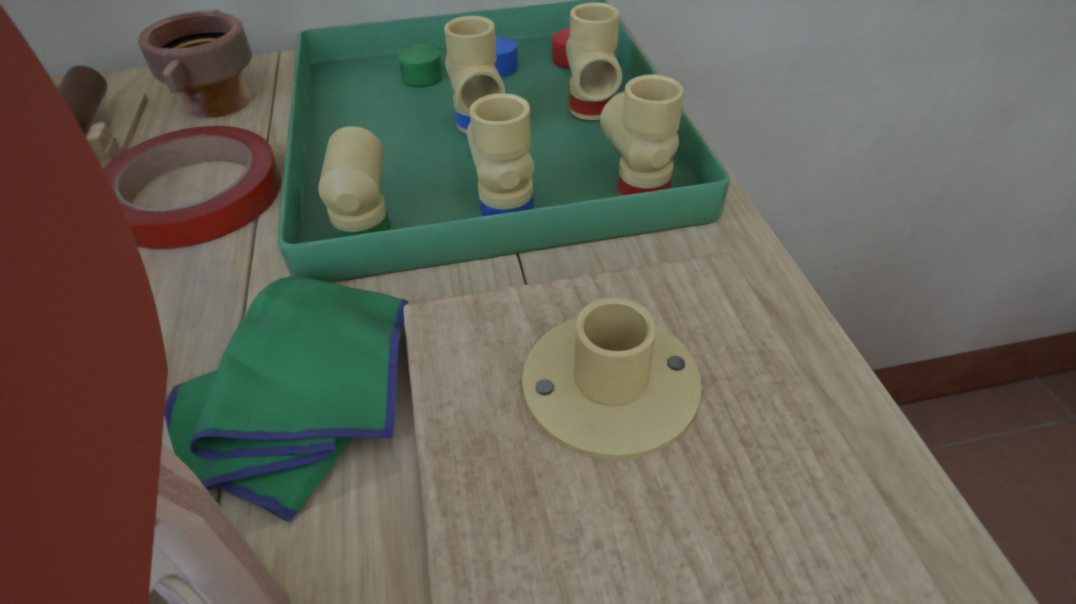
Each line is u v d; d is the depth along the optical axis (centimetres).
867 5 66.4
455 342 30.6
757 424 27.1
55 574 12.0
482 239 36.5
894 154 81.4
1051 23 72.6
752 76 69.4
